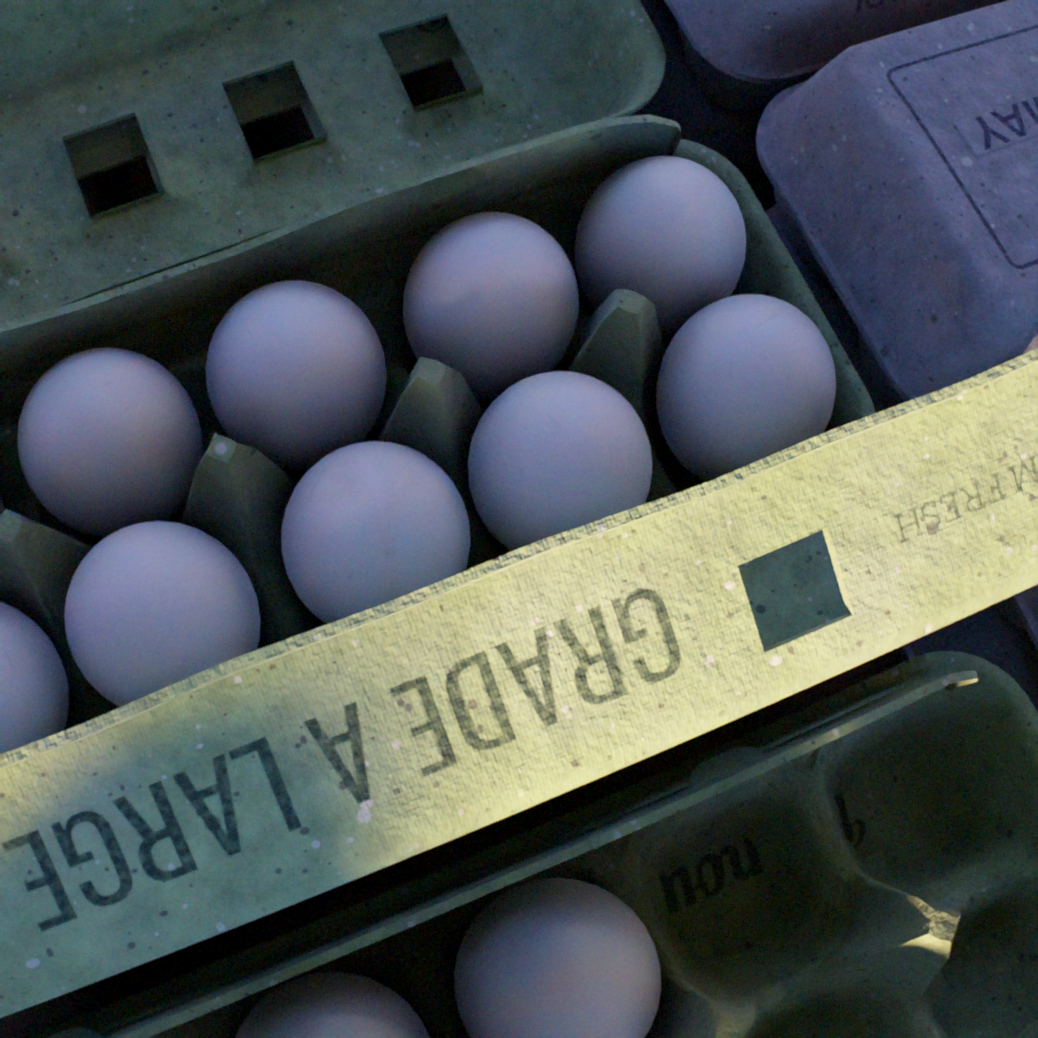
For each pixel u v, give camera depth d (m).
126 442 0.296
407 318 0.331
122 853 0.191
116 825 0.191
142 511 0.309
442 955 0.300
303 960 0.255
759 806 0.322
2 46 0.376
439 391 0.302
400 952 0.295
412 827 0.201
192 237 0.378
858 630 0.216
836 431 0.210
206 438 0.339
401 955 0.295
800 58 0.366
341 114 0.394
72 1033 0.251
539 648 0.203
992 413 0.218
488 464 0.307
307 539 0.295
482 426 0.313
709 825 0.326
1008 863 0.311
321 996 0.262
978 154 0.320
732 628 0.210
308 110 0.400
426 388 0.303
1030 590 0.314
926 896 0.309
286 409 0.307
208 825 0.194
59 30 0.381
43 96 0.388
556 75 0.404
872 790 0.335
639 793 0.296
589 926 0.265
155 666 0.283
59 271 0.372
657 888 0.322
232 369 0.307
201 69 0.395
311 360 0.304
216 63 0.396
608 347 0.323
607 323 0.315
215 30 0.399
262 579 0.323
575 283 0.330
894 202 0.323
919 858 0.330
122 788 0.191
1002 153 0.321
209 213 0.381
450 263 0.316
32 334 0.307
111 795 0.190
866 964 0.288
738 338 0.311
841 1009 0.313
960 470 0.218
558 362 0.341
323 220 0.315
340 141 0.389
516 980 0.260
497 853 0.289
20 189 0.378
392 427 0.318
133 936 0.193
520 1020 0.259
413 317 0.327
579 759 0.206
